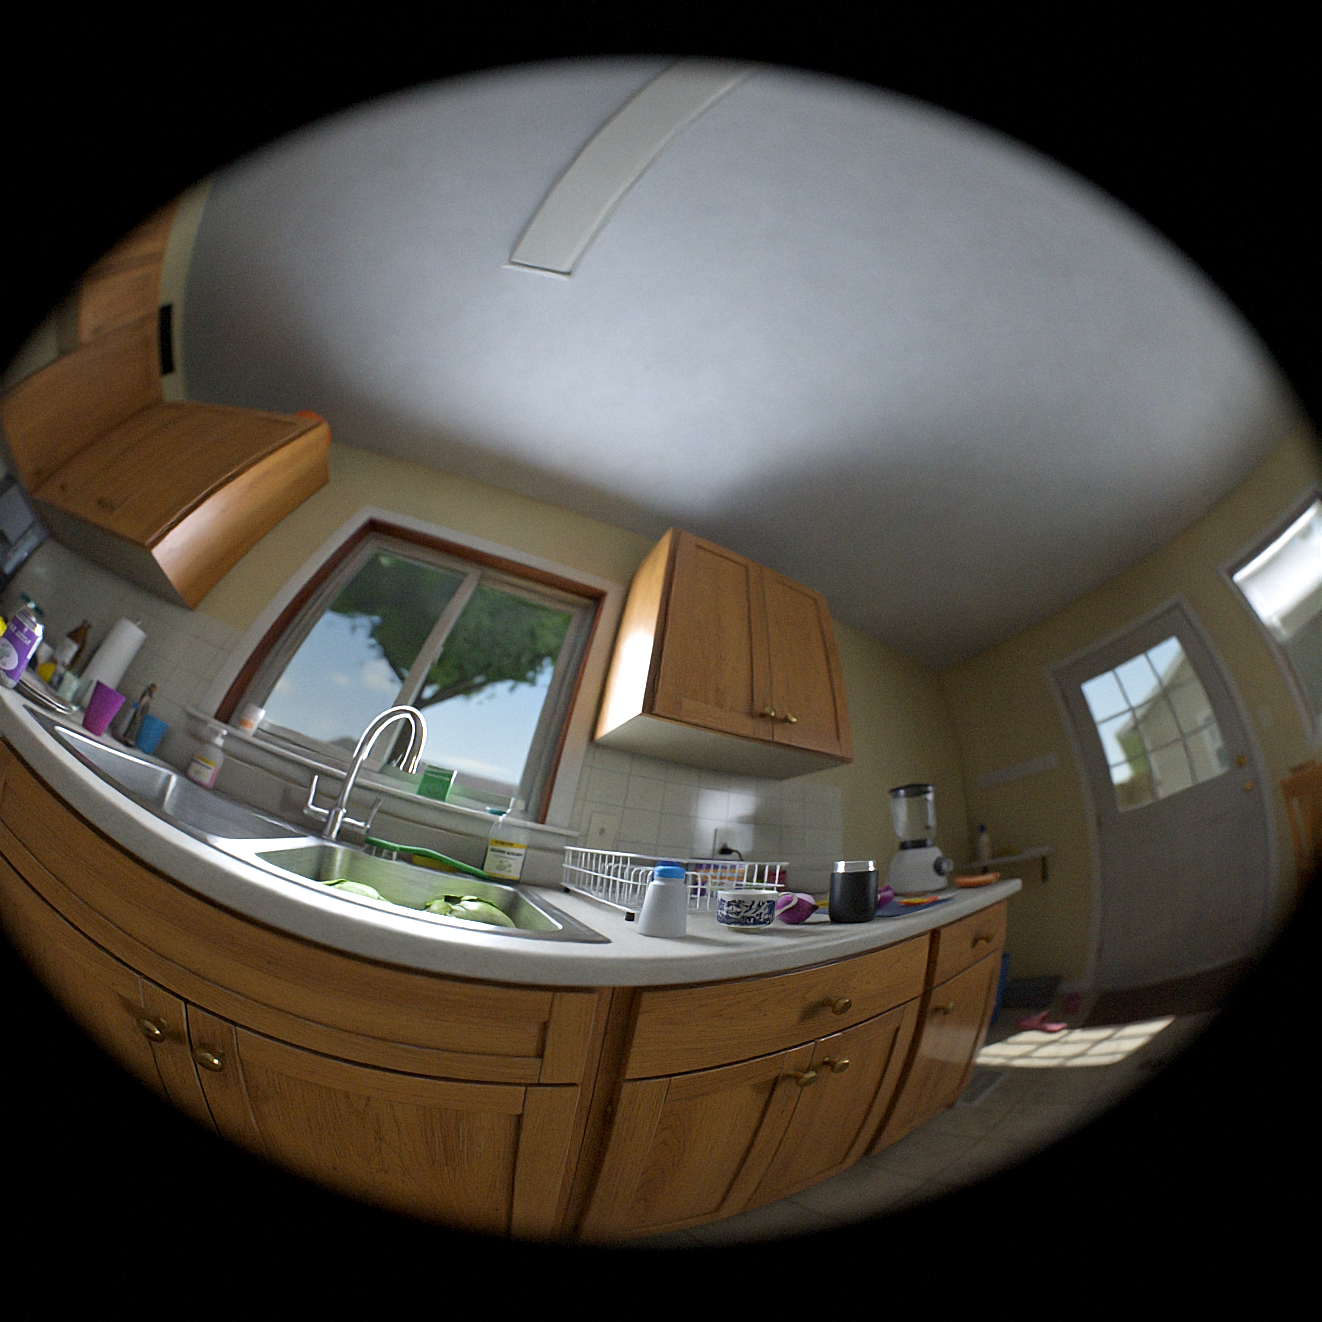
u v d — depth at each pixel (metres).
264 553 0.871
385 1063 0.123
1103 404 0.553
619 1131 0.125
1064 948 0.685
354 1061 0.112
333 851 0.516
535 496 1.502
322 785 0.682
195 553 0.605
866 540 1.488
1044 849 1.054
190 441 0.562
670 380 1.007
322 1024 0.128
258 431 0.711
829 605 1.897
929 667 2.273
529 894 0.589
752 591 1.191
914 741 1.745
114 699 0.292
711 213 0.434
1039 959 0.754
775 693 0.987
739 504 1.440
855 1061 0.251
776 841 1.110
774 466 1.259
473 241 0.509
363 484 1.171
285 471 0.821
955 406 0.857
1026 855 1.119
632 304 0.762
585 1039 0.216
